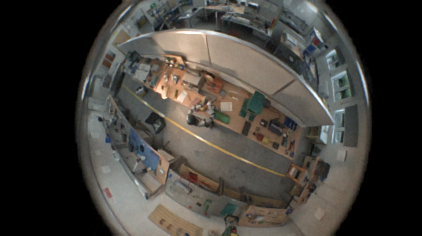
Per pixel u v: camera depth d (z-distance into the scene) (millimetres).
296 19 1726
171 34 808
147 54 1493
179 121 2430
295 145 1545
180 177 1439
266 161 2361
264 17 1591
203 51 1077
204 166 2358
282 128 1498
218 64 1270
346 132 785
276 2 855
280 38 2014
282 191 2284
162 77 1637
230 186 2321
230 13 1800
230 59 1052
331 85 1598
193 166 2356
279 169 2340
